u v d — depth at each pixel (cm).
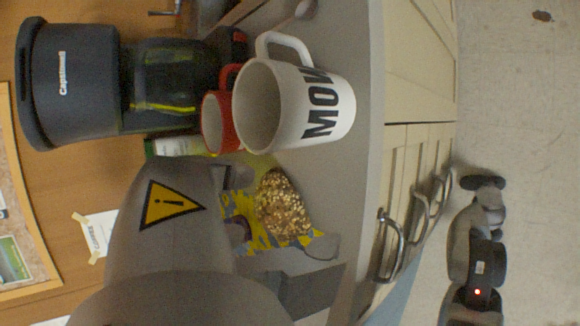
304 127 16.7
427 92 40.0
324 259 9.2
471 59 70.3
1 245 27.8
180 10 48.3
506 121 64.8
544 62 48.4
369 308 39.3
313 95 16.3
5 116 27.2
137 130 38.0
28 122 14.6
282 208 28.1
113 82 21.2
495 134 69.1
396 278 48.5
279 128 15.2
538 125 55.1
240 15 33.3
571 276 45.3
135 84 25.6
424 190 49.3
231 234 17.4
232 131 23.5
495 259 27.2
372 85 19.2
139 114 37.7
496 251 27.9
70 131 20.3
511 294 65.7
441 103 50.7
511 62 58.3
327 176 25.4
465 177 80.3
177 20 53.6
